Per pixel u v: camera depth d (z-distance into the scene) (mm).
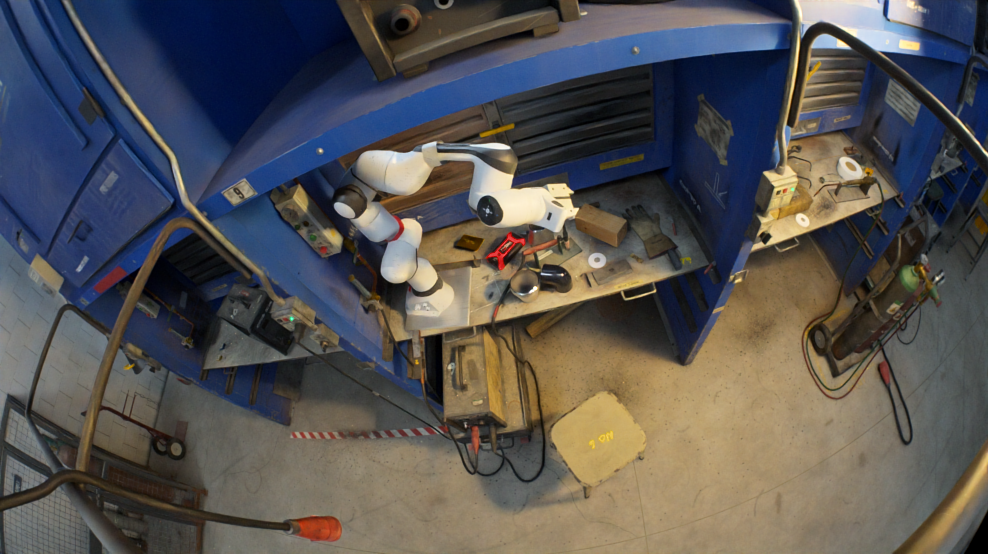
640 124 1212
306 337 1624
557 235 1508
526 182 1399
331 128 586
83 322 2234
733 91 722
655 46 477
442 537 1590
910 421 738
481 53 580
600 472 1121
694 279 1375
